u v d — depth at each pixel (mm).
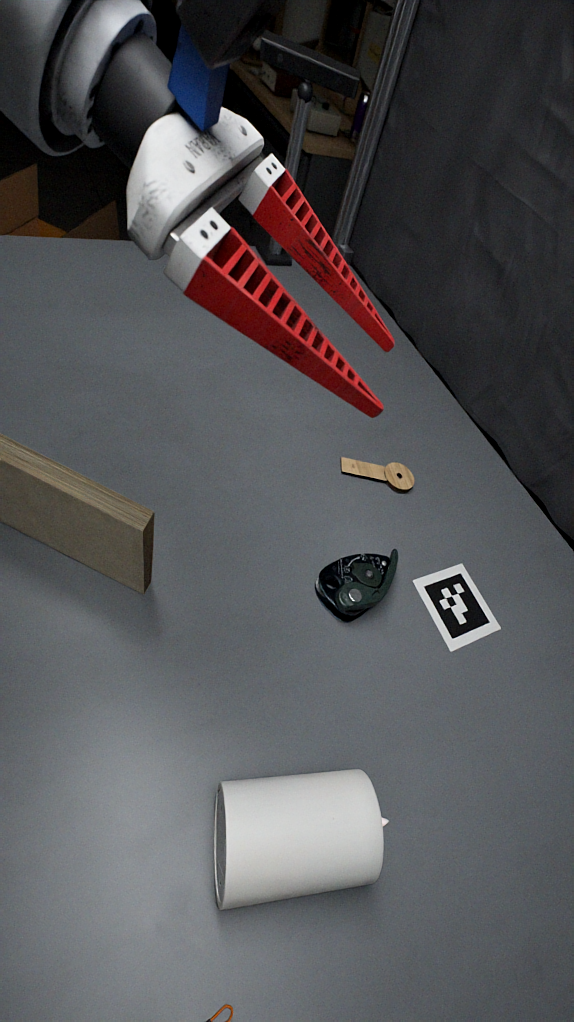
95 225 1520
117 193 2679
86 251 818
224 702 460
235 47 214
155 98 226
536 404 762
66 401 616
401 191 915
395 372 878
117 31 212
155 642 474
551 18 639
